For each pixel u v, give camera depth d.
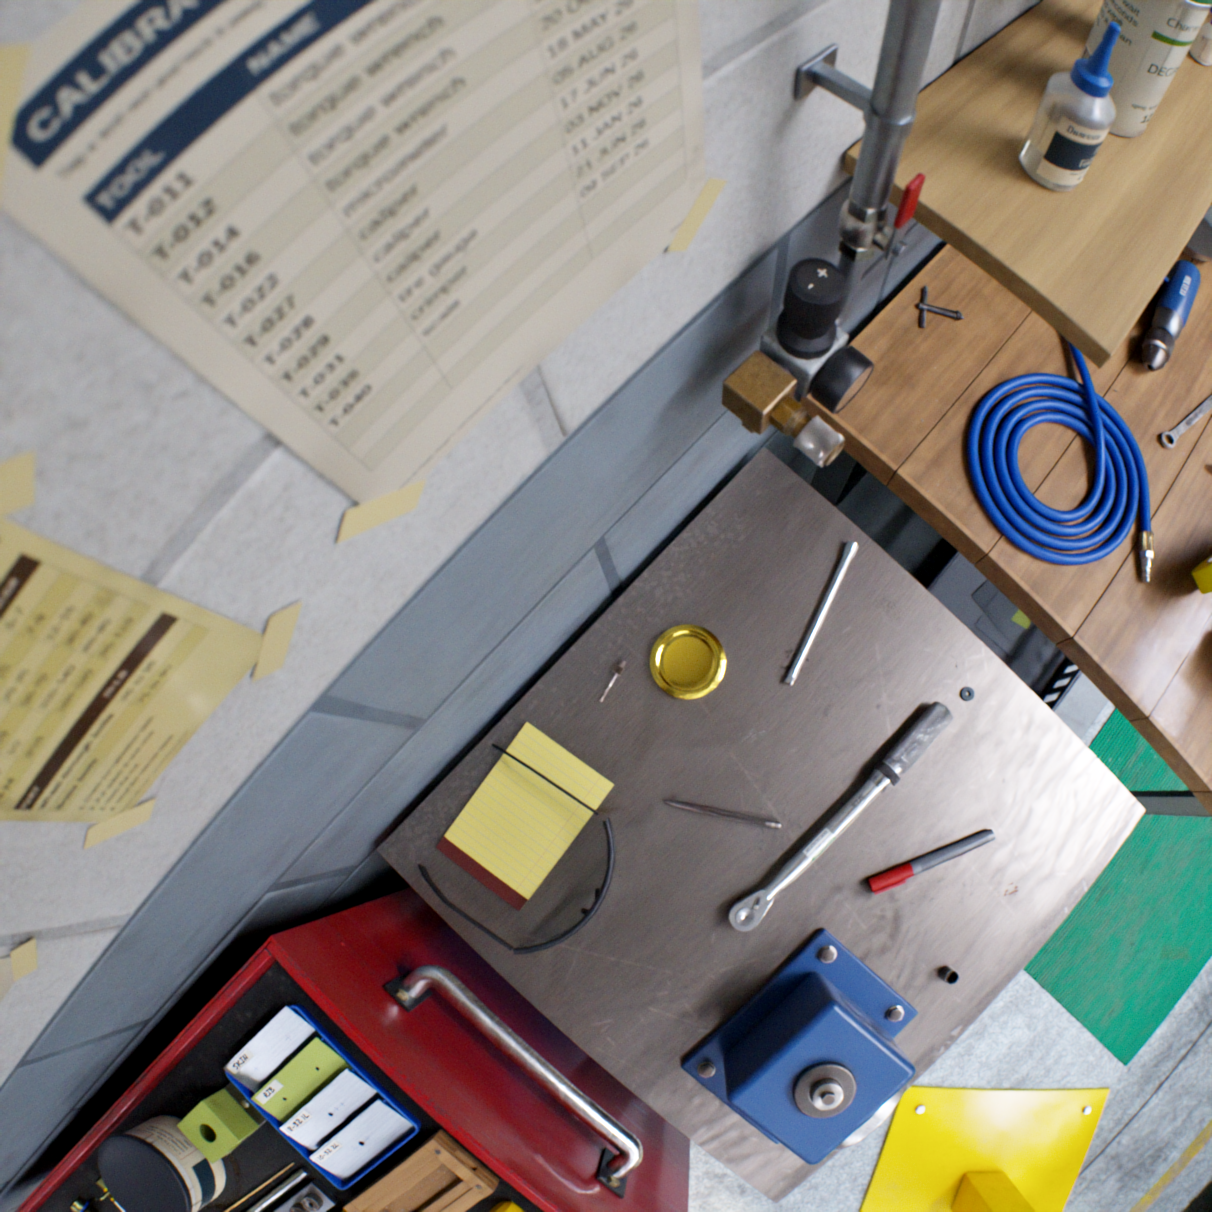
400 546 0.412
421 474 0.371
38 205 0.134
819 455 0.505
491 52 0.203
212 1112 0.557
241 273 0.203
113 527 0.233
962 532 0.746
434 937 0.882
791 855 0.757
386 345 0.281
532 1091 0.715
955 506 0.749
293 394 0.261
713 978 0.743
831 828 0.737
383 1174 0.572
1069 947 1.454
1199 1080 1.342
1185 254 0.771
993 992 0.708
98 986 0.478
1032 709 0.755
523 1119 0.650
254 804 0.495
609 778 0.787
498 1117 0.623
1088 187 0.424
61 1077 0.536
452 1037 0.700
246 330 0.221
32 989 0.390
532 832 0.779
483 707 0.773
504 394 0.376
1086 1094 1.374
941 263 0.795
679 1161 0.790
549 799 0.783
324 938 0.679
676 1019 0.738
